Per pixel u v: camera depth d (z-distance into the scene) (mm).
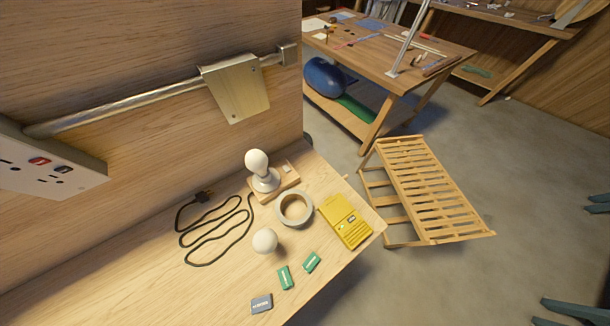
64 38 168
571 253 1151
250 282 345
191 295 334
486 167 1561
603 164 1571
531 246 1178
